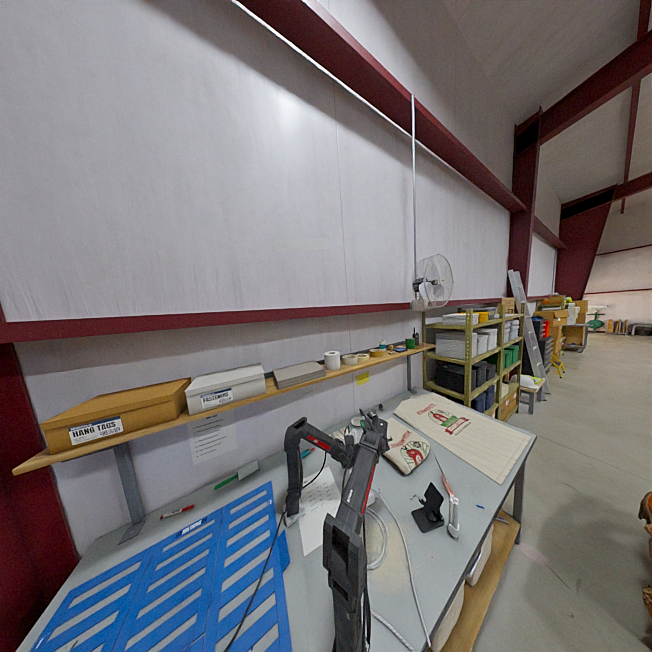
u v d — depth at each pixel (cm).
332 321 123.0
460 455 92.6
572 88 247.1
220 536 65.4
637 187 439.0
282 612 47.5
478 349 163.5
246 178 89.6
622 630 81.4
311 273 112.2
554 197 486.1
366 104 126.6
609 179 455.5
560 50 207.8
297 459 67.8
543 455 174.5
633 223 613.1
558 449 180.1
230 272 88.5
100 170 64.6
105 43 63.4
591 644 78.7
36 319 59.5
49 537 62.7
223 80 82.1
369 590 50.4
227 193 85.8
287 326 106.0
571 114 242.1
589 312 714.0
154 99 70.7
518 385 235.3
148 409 56.5
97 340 66.9
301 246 107.5
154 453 77.6
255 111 89.8
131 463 71.3
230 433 93.2
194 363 83.1
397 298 158.6
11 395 56.8
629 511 125.1
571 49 208.1
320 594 50.3
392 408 141.4
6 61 53.7
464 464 87.5
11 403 56.9
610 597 90.4
